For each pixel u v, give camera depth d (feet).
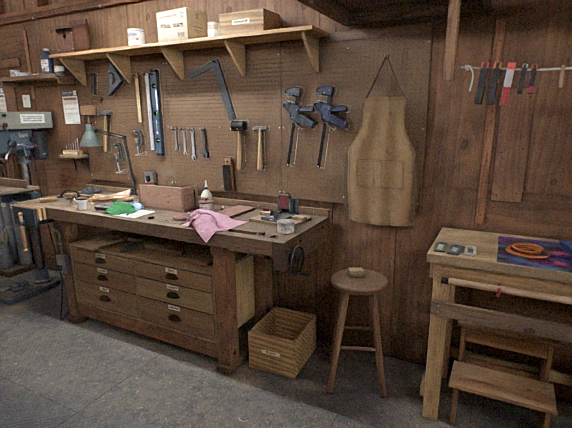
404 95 7.239
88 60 10.601
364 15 7.215
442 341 6.439
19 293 11.370
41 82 11.659
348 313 8.785
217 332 7.960
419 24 6.887
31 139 11.259
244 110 8.794
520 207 6.854
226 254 7.469
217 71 8.835
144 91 9.961
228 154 9.229
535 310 7.088
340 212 8.367
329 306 8.965
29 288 11.696
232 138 9.094
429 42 6.877
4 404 7.245
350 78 7.610
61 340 9.298
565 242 6.146
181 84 9.409
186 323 8.328
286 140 8.489
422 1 6.752
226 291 7.627
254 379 7.879
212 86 9.035
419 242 7.757
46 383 7.806
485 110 6.783
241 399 7.328
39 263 12.062
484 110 6.790
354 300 8.652
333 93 7.819
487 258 5.860
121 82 10.159
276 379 7.874
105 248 9.172
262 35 7.489
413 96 7.175
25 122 11.036
